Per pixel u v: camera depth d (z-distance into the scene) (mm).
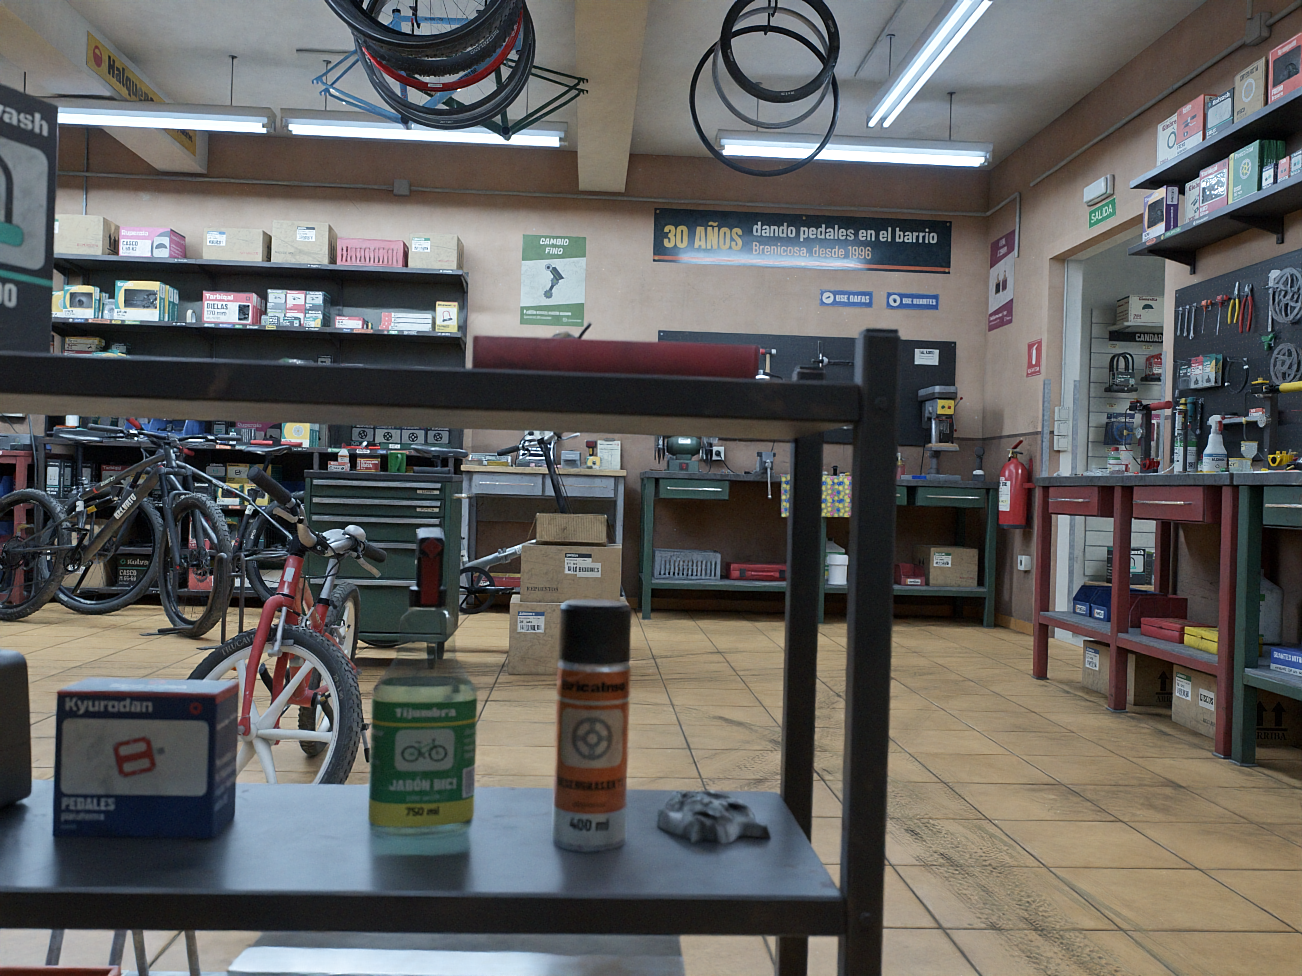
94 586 6571
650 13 5106
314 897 831
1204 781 3161
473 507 7143
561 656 956
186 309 7094
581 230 7234
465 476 6664
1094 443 7398
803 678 1123
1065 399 6384
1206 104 4447
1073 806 2859
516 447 5486
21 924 820
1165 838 2609
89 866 869
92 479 6786
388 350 7162
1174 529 4932
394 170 7170
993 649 5802
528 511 7182
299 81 6122
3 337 944
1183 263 4827
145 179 7085
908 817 2717
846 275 7328
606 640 942
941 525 7359
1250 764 3356
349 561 4539
